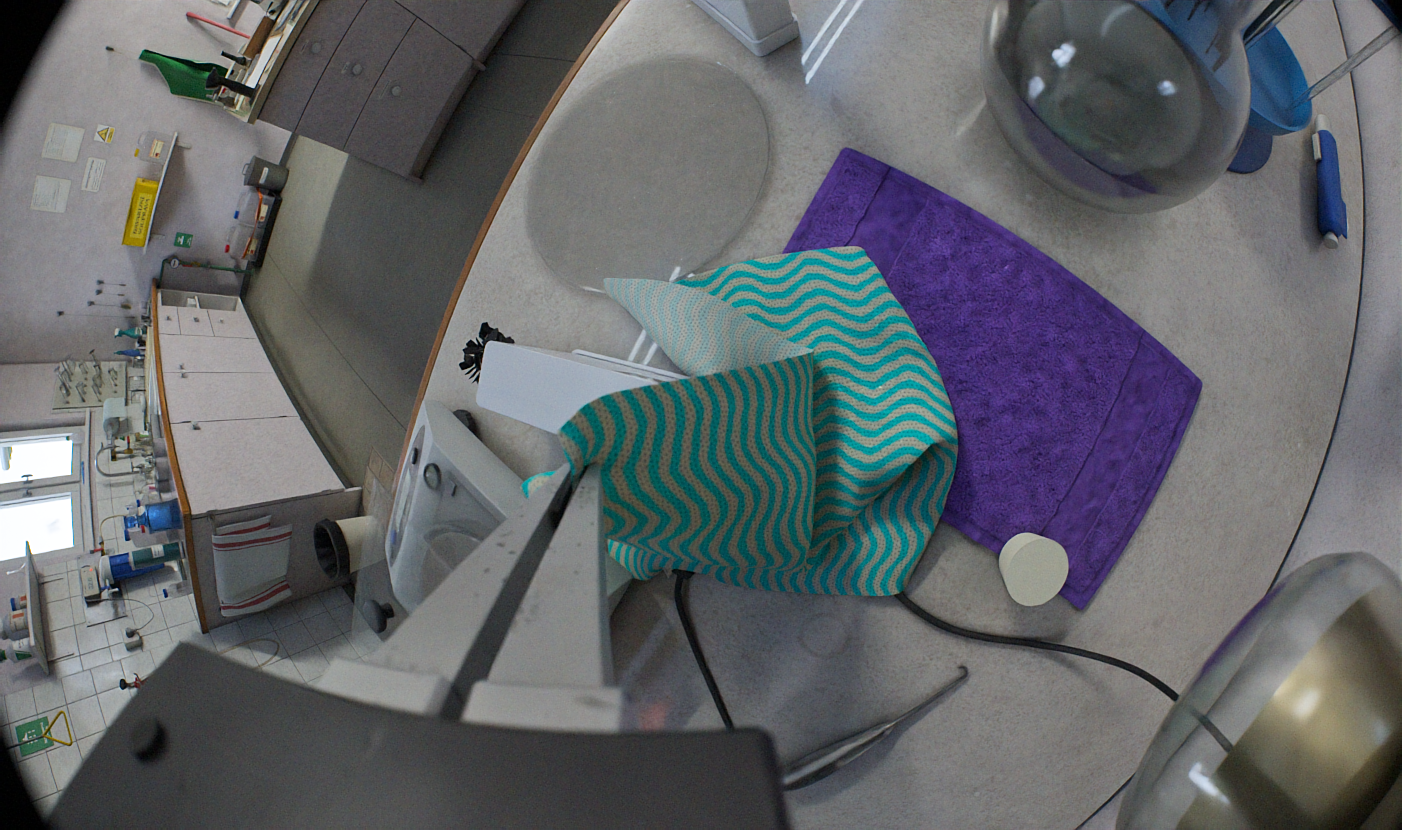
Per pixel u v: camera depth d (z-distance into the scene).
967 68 0.220
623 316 0.298
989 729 0.243
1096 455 0.216
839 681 0.272
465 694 0.058
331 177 1.671
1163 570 0.204
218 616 0.976
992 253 0.227
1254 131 0.137
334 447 1.672
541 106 1.237
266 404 1.510
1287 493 0.164
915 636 0.256
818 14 0.244
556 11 1.211
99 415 0.908
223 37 0.915
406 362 1.459
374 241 1.518
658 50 0.279
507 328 0.327
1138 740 0.205
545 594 0.080
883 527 0.252
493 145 1.300
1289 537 0.162
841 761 0.255
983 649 0.244
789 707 0.282
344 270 1.602
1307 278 0.143
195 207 1.415
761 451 0.207
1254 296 0.168
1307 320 0.148
